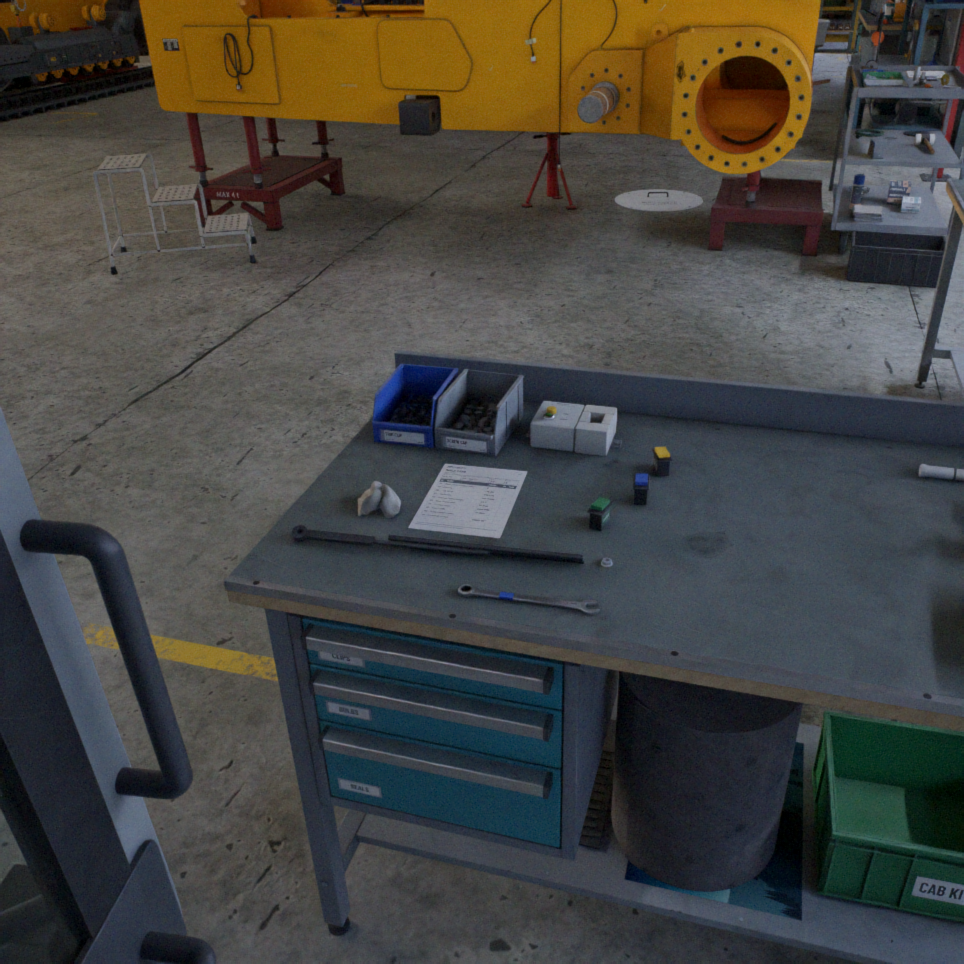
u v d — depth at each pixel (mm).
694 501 1499
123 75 12706
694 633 1216
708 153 4858
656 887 1682
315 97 5689
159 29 5757
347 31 5437
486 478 1577
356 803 1575
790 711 1506
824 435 1683
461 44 5277
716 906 1646
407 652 1328
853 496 1500
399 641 1349
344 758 1524
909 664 1155
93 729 574
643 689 1559
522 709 1349
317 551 1402
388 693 1385
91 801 568
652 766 1567
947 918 1602
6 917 604
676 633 1217
